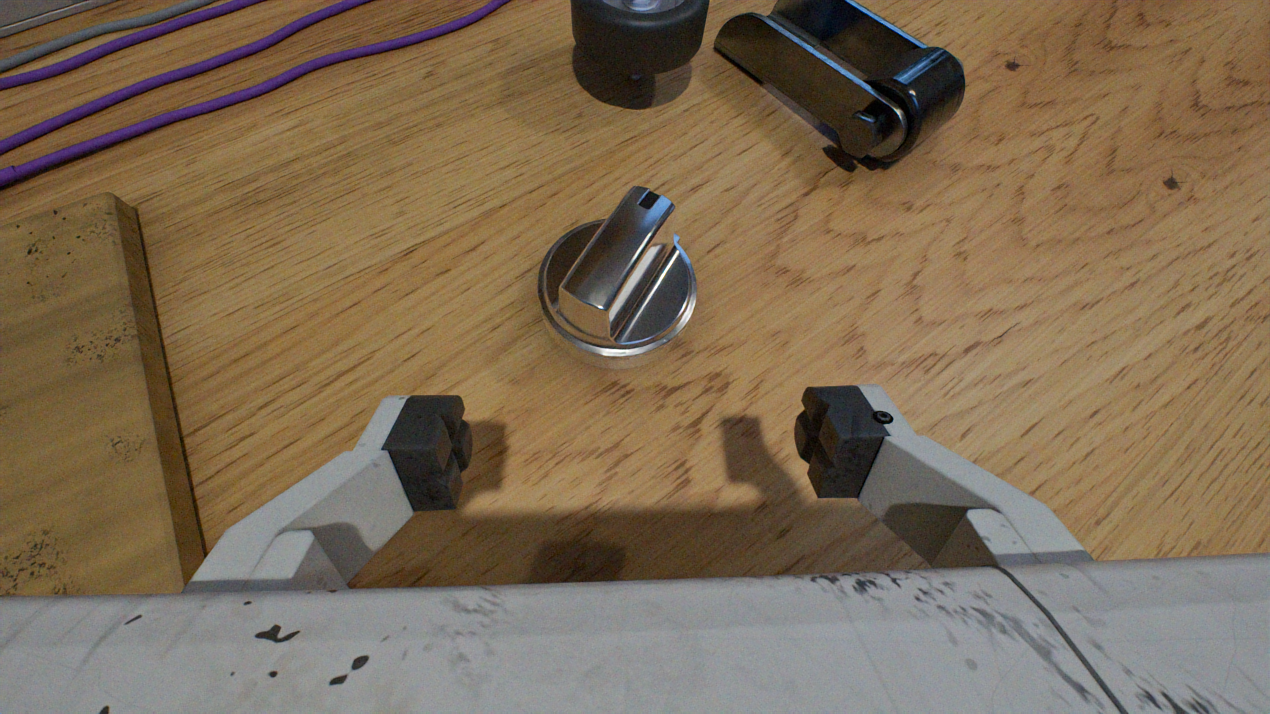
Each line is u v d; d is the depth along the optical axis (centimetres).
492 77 23.5
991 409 18.1
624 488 16.2
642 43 19.5
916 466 8.3
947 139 23.6
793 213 21.2
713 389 17.7
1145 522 16.7
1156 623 5.1
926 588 5.5
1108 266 21.1
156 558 13.4
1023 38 27.2
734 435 17.1
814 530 16.0
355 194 20.3
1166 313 20.2
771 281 19.7
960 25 27.3
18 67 22.2
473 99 22.8
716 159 22.2
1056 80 25.9
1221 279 21.2
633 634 5.1
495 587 5.7
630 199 16.2
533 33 24.9
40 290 16.4
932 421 17.7
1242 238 22.2
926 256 20.7
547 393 17.3
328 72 23.0
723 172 21.9
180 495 14.7
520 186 20.9
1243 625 5.1
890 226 21.2
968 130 23.9
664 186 21.4
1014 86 25.5
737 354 18.4
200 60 22.9
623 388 17.6
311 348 17.5
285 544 6.8
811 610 5.3
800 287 19.7
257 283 18.4
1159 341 19.7
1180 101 25.9
